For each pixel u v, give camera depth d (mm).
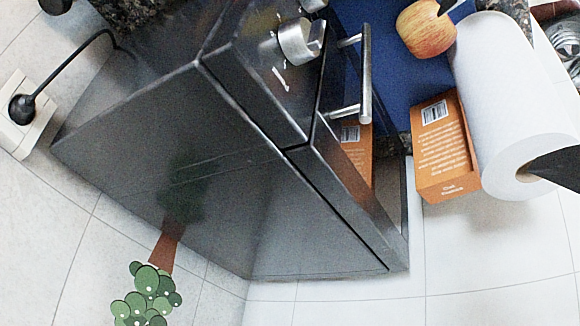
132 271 484
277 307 650
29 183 368
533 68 336
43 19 409
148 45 359
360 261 492
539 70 337
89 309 402
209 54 234
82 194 440
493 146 320
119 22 520
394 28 474
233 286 673
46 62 413
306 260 517
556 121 284
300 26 277
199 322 572
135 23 521
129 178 391
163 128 303
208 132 299
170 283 541
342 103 390
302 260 519
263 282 704
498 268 484
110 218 473
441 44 402
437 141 507
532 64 341
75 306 385
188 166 350
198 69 242
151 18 471
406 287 549
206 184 373
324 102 344
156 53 314
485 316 451
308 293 636
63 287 378
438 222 588
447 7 124
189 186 383
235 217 429
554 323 382
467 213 568
